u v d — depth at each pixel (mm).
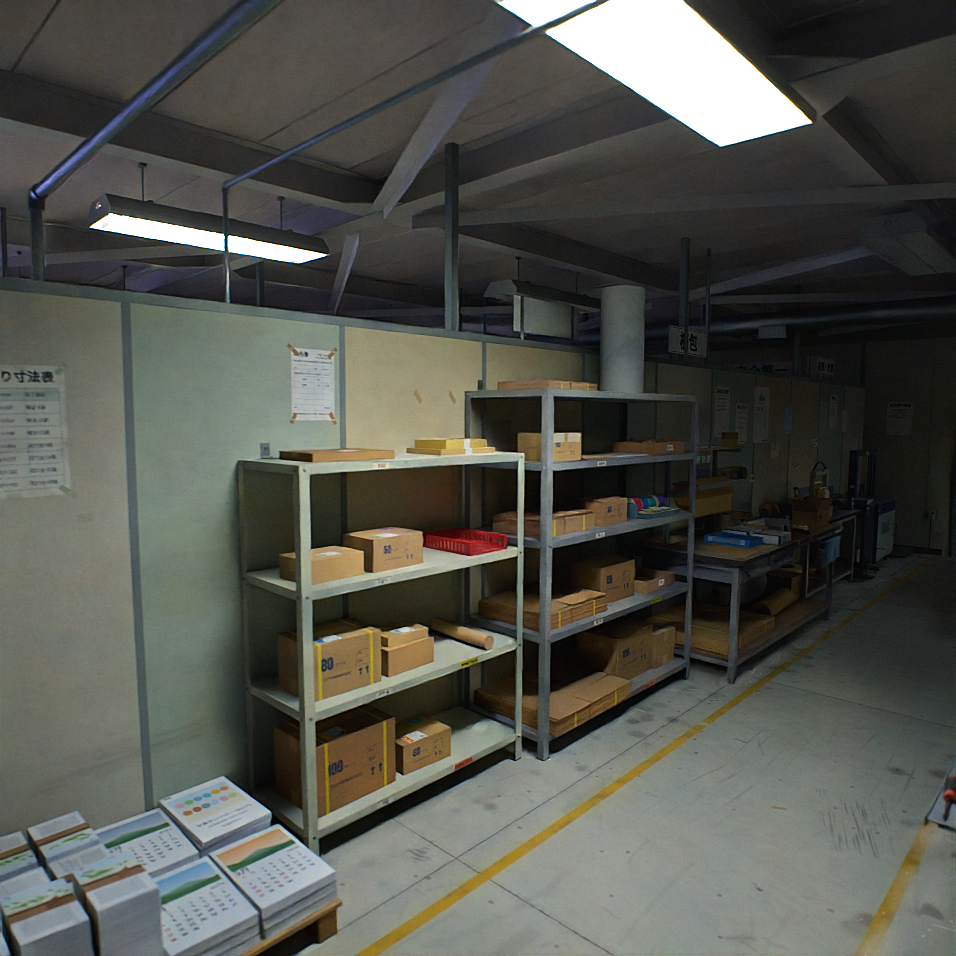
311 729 2467
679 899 2344
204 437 2574
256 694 2699
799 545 5009
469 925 2225
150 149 3067
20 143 3313
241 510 2676
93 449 2295
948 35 1985
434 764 3019
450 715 3525
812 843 2648
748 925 2211
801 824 2778
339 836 2711
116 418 2342
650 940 2153
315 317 2885
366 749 2748
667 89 2212
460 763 3050
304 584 2409
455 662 3001
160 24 2313
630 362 3963
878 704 3957
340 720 2808
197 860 2207
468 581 3609
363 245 5463
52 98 2766
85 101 2857
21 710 2181
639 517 4016
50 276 6541
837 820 2801
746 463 6174
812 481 6548
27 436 2147
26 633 2181
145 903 1741
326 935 2148
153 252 4631
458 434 3536
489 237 4691
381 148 3464
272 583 2551
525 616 3415
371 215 3952
